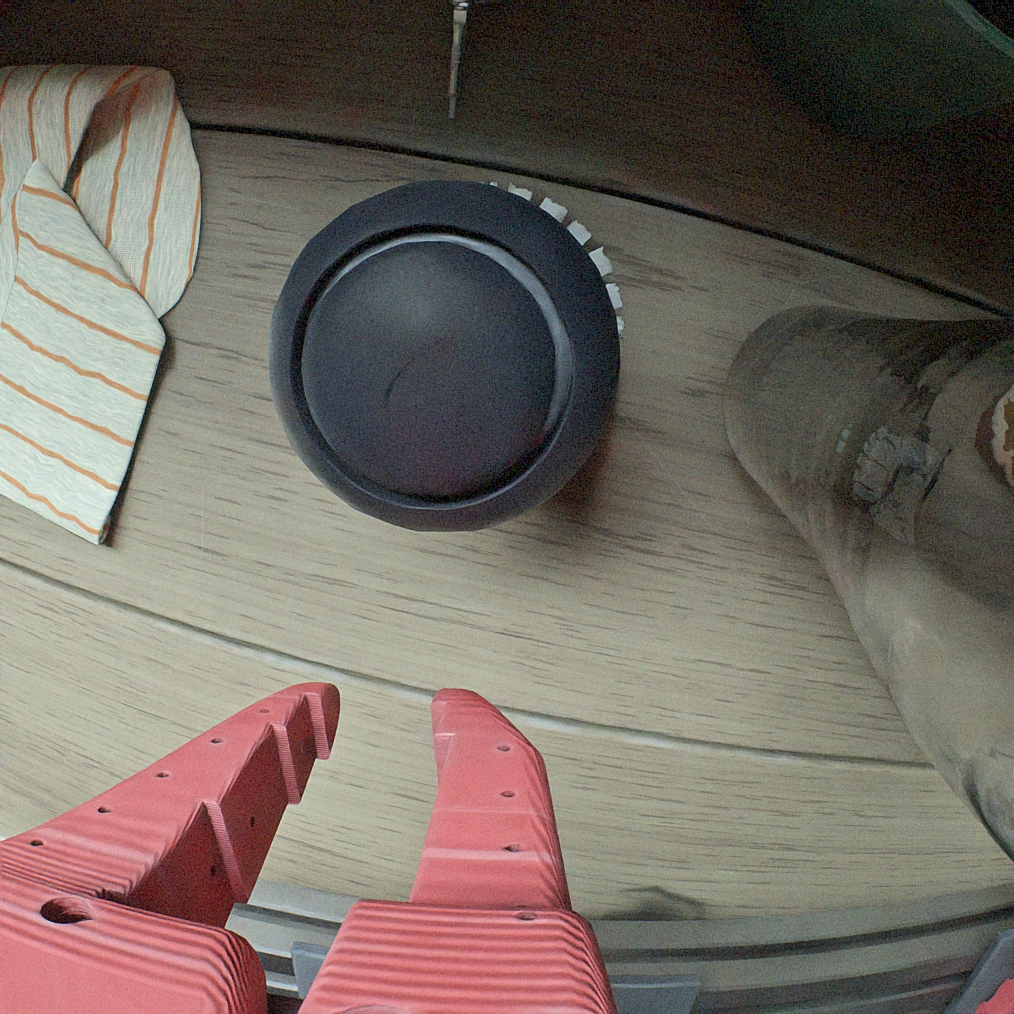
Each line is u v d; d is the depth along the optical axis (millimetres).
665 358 215
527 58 198
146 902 59
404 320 115
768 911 262
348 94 204
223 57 203
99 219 214
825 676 235
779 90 195
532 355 118
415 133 205
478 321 115
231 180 211
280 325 126
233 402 227
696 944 249
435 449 120
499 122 203
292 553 237
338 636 243
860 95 158
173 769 81
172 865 65
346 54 201
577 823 254
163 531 239
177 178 210
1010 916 239
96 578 245
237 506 235
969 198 196
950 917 243
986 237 198
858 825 249
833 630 231
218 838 76
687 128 200
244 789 83
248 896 79
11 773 275
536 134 203
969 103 133
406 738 250
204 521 237
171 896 64
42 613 251
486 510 129
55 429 225
